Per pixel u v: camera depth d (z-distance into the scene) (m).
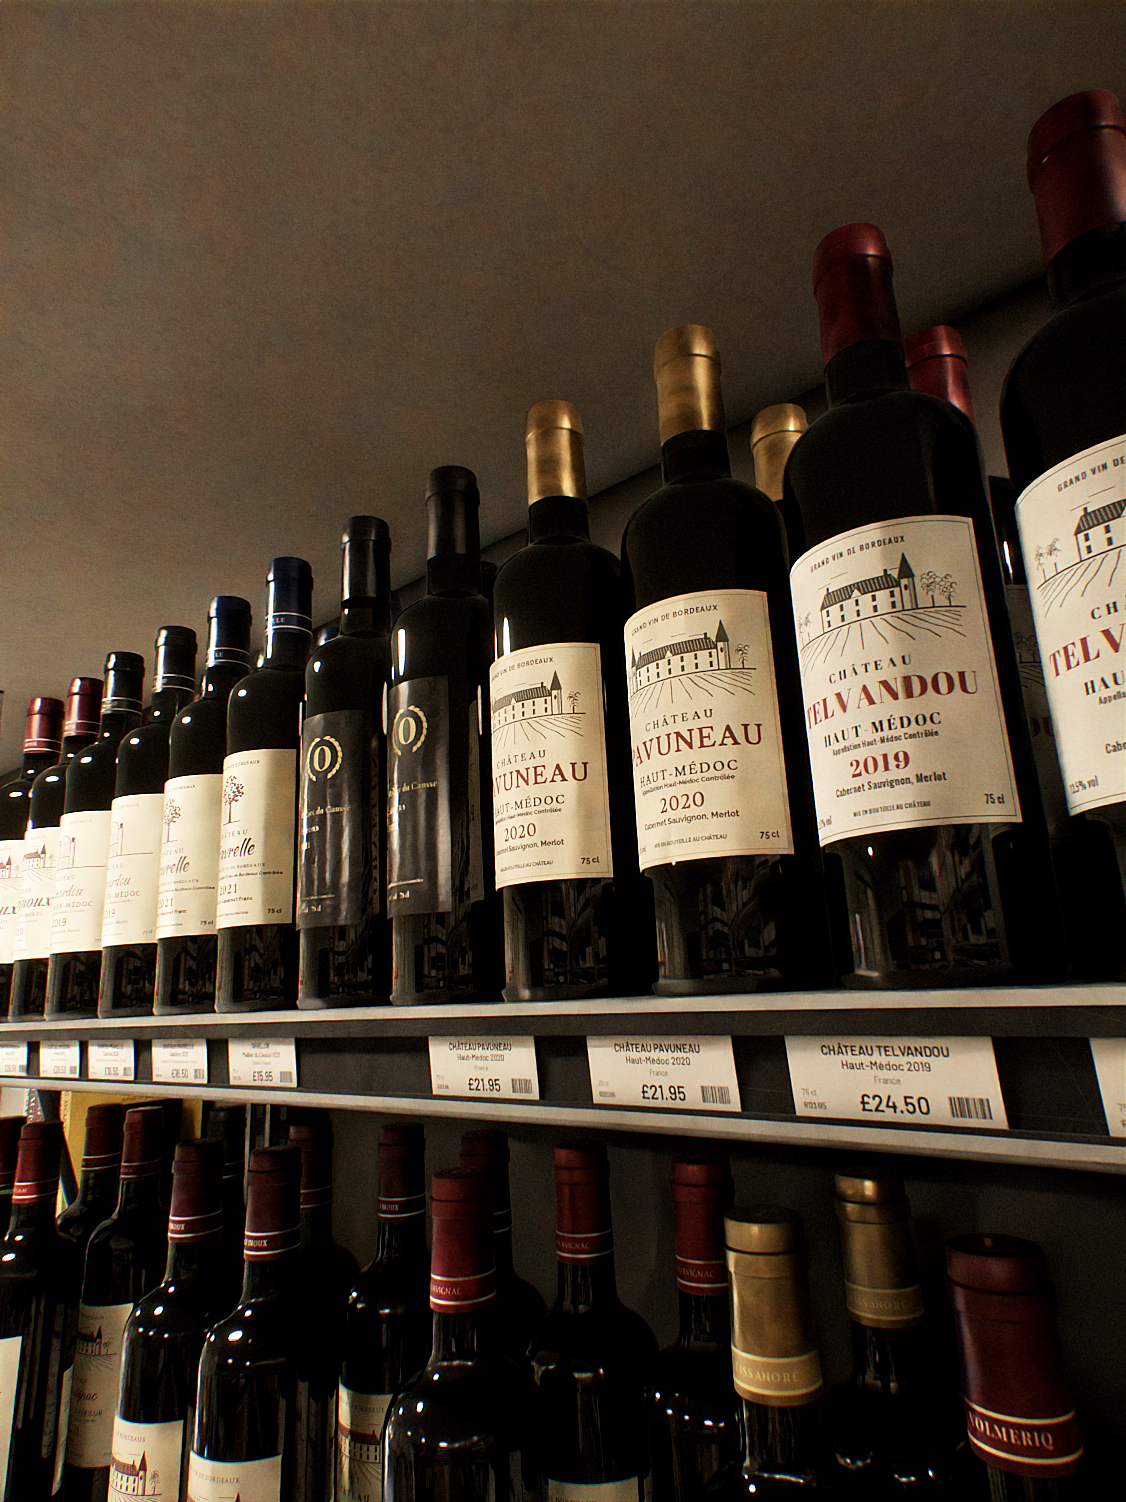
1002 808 0.305
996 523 0.401
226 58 0.504
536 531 0.477
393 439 0.846
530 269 0.656
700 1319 0.444
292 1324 0.531
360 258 0.639
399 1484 0.412
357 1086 0.436
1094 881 0.286
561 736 0.423
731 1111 0.302
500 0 0.481
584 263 0.653
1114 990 0.237
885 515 0.332
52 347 0.713
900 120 0.559
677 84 0.529
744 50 0.513
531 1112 0.356
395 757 0.496
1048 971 0.297
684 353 0.435
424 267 0.649
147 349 0.718
